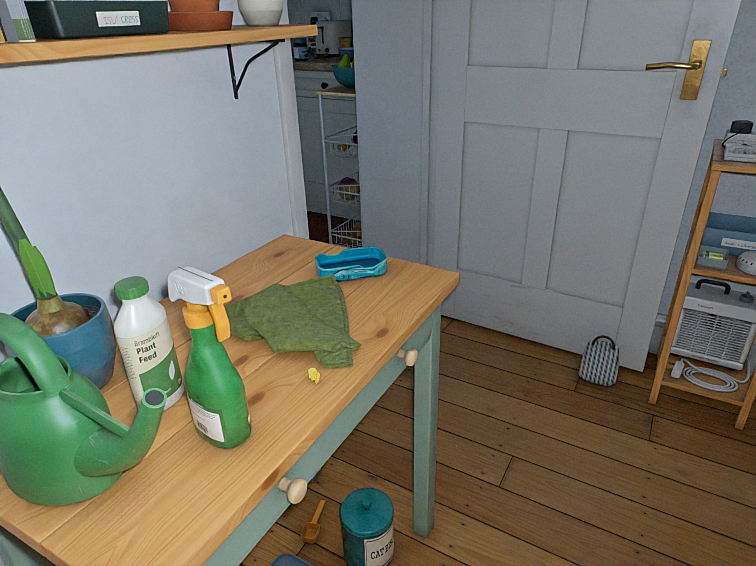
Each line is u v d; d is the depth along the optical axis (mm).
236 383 615
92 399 570
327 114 3024
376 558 1230
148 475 611
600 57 1578
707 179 1663
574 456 1565
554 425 1679
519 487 1470
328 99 2971
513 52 1698
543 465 1537
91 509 573
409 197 2156
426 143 2007
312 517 1398
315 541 1330
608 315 1875
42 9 621
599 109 1623
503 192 1907
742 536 1333
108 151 854
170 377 699
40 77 747
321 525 1376
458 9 1720
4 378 596
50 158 780
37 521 562
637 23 1499
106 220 876
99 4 658
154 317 658
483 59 1755
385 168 2156
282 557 1295
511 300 2056
